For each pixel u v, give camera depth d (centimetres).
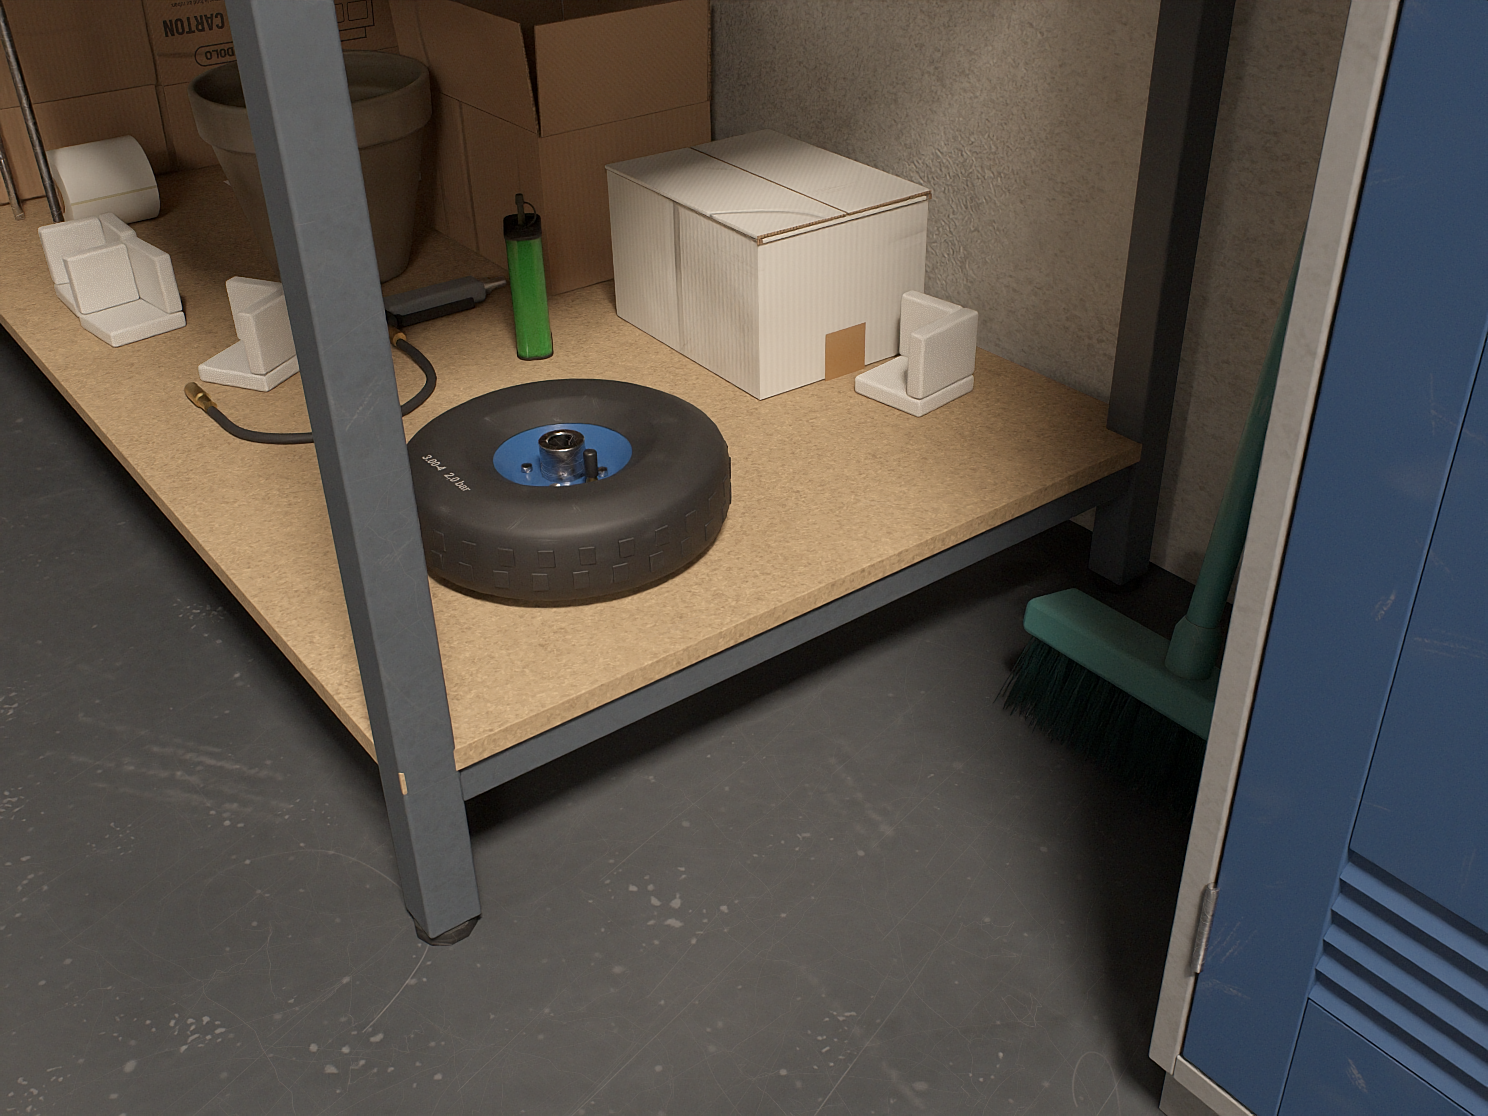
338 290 75.4
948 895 103.6
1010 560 140.9
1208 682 105.7
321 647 103.3
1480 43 50.3
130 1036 94.7
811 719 120.8
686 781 114.5
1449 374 55.2
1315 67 109.6
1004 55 133.5
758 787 113.8
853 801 112.1
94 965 99.9
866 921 101.6
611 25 147.7
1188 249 118.8
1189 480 132.8
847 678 125.4
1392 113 53.6
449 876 97.8
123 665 129.4
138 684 127.0
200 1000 97.1
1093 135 128.4
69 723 122.6
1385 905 66.4
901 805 111.6
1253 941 74.0
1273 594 65.8
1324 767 66.5
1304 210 114.3
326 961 99.7
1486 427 54.8
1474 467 55.7
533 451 116.4
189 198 189.0
